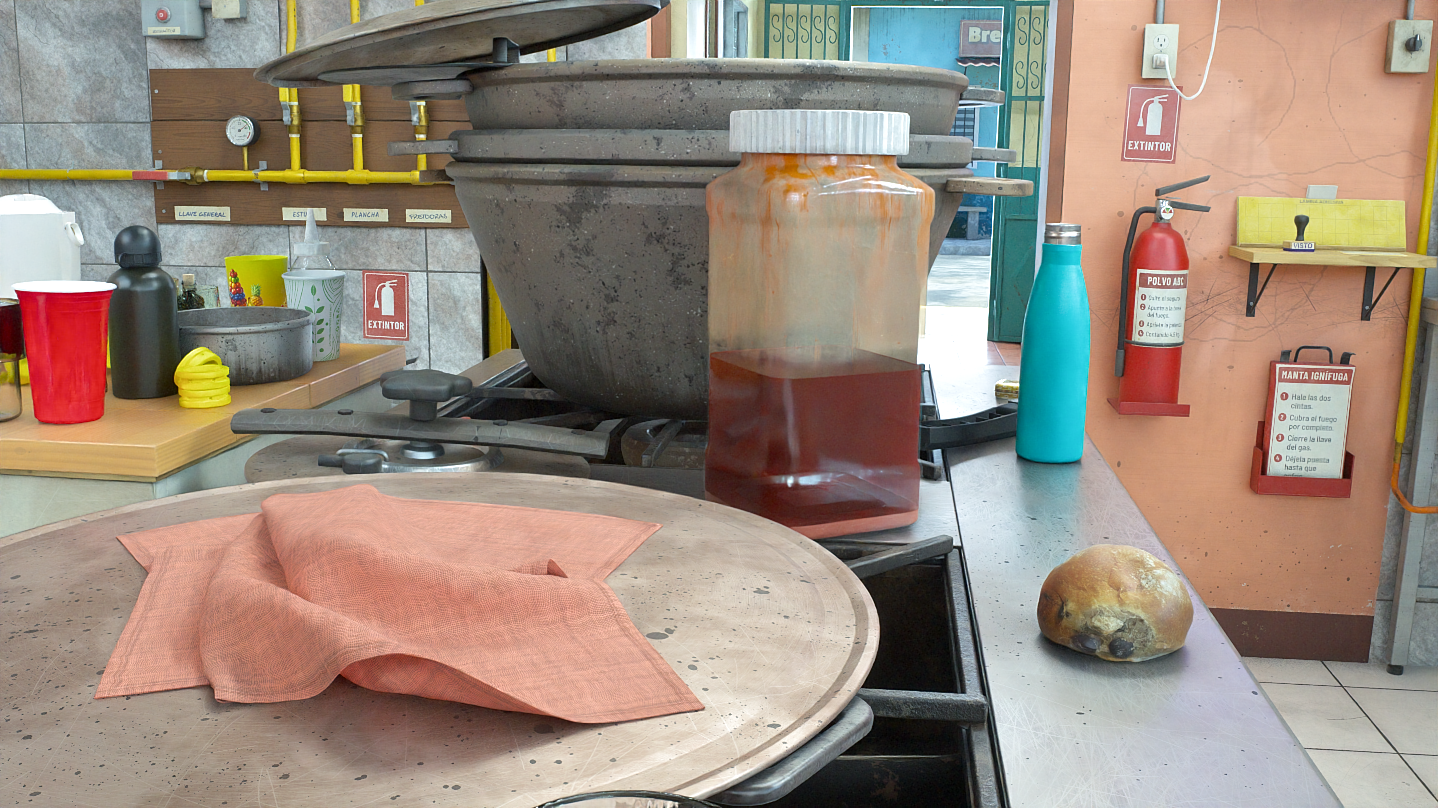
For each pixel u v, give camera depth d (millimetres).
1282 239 2745
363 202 3032
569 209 1299
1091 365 2890
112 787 487
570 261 1337
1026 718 721
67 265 1661
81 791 485
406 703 555
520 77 1305
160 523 826
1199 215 2794
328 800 483
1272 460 2827
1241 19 2703
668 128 1270
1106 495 1202
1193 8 2712
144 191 3114
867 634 667
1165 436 2899
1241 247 2741
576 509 864
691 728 553
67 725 532
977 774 661
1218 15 2676
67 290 1179
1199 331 2843
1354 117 2711
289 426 1176
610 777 512
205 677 572
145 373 1341
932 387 1763
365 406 1637
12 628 633
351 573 617
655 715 559
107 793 484
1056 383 1300
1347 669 2902
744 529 855
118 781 491
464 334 3075
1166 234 2691
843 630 678
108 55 3058
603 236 1301
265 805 479
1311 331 2810
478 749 523
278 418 1180
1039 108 7587
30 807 474
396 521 737
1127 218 2816
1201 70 2734
